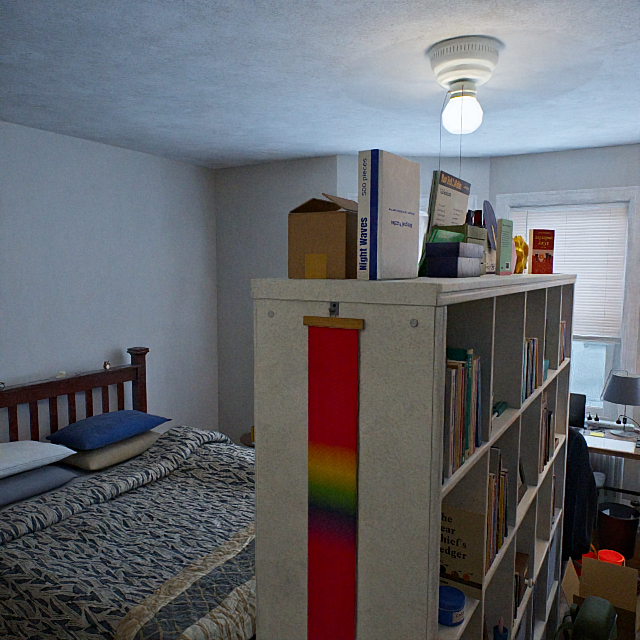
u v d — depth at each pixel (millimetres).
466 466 1112
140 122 3311
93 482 2919
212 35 2057
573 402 3787
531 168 4162
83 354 3849
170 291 4509
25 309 3475
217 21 1939
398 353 952
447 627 1152
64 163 3646
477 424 1212
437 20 1922
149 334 4346
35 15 1900
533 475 1899
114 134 3617
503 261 1714
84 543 2402
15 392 3279
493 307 1231
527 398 1685
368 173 1009
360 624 1039
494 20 1920
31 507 2611
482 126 3363
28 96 2812
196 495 2925
